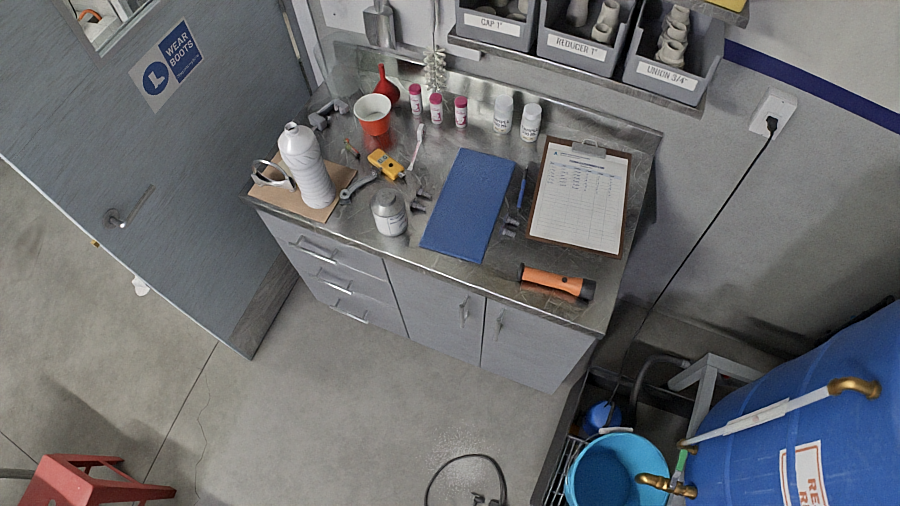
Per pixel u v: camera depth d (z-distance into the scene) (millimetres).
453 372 1850
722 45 718
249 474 1665
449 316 1395
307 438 1734
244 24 1214
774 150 1071
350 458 1701
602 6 862
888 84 780
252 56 1299
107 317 1960
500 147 1269
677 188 1341
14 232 2193
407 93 1367
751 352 1844
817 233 1217
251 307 1754
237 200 1477
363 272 1379
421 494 1640
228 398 1802
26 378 1809
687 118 1122
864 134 899
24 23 661
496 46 889
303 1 1272
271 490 1640
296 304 1988
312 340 1915
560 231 1143
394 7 1157
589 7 944
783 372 886
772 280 1484
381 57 1347
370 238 1149
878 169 948
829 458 582
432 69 1219
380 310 1630
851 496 524
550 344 1267
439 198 1190
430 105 1260
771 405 810
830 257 1266
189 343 1908
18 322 1941
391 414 1777
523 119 1219
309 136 1005
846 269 1270
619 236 1134
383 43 1250
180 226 1265
